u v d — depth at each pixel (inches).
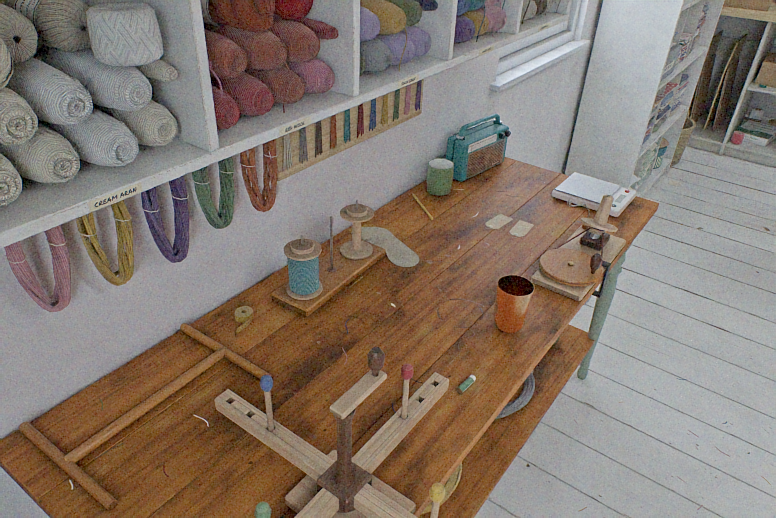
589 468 75.94
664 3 100.85
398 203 71.41
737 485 74.73
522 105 96.05
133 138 31.10
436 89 72.77
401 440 42.26
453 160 75.66
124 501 37.63
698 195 141.00
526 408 73.41
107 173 31.67
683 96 137.79
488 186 76.01
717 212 134.24
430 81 71.01
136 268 46.21
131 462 40.02
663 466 76.64
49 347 42.60
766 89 149.51
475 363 49.03
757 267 116.11
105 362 47.05
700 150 163.72
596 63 111.51
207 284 53.02
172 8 30.88
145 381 46.11
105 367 47.22
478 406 45.16
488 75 82.64
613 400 85.76
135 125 32.61
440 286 57.74
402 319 53.39
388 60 47.00
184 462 40.14
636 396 86.57
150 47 29.47
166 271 48.72
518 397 74.03
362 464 37.55
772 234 126.92
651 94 108.13
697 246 121.79
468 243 64.45
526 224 68.21
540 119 104.75
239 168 51.16
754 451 79.19
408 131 71.01
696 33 126.37
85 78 30.58
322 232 64.23
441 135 77.90
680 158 155.49
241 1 34.41
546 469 75.56
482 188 75.48
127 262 42.56
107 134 30.13
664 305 104.93
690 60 123.56
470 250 63.30
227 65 35.01
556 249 61.25
